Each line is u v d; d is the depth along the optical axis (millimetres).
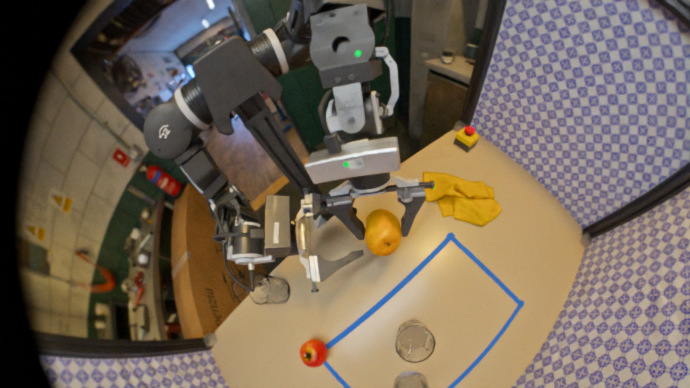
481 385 297
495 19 221
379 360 342
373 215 312
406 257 444
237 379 278
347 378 320
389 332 371
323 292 410
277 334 358
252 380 287
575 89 227
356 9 78
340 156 140
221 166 1760
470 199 504
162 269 696
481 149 593
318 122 1196
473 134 530
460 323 372
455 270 426
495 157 577
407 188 233
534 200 501
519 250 436
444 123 960
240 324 359
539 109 360
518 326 353
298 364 328
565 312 330
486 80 427
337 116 153
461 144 574
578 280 362
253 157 1733
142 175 341
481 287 404
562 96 272
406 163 564
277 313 383
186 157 160
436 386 308
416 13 589
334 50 109
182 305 370
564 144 361
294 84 823
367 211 498
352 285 418
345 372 327
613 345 125
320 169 148
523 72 313
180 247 483
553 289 380
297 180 454
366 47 106
